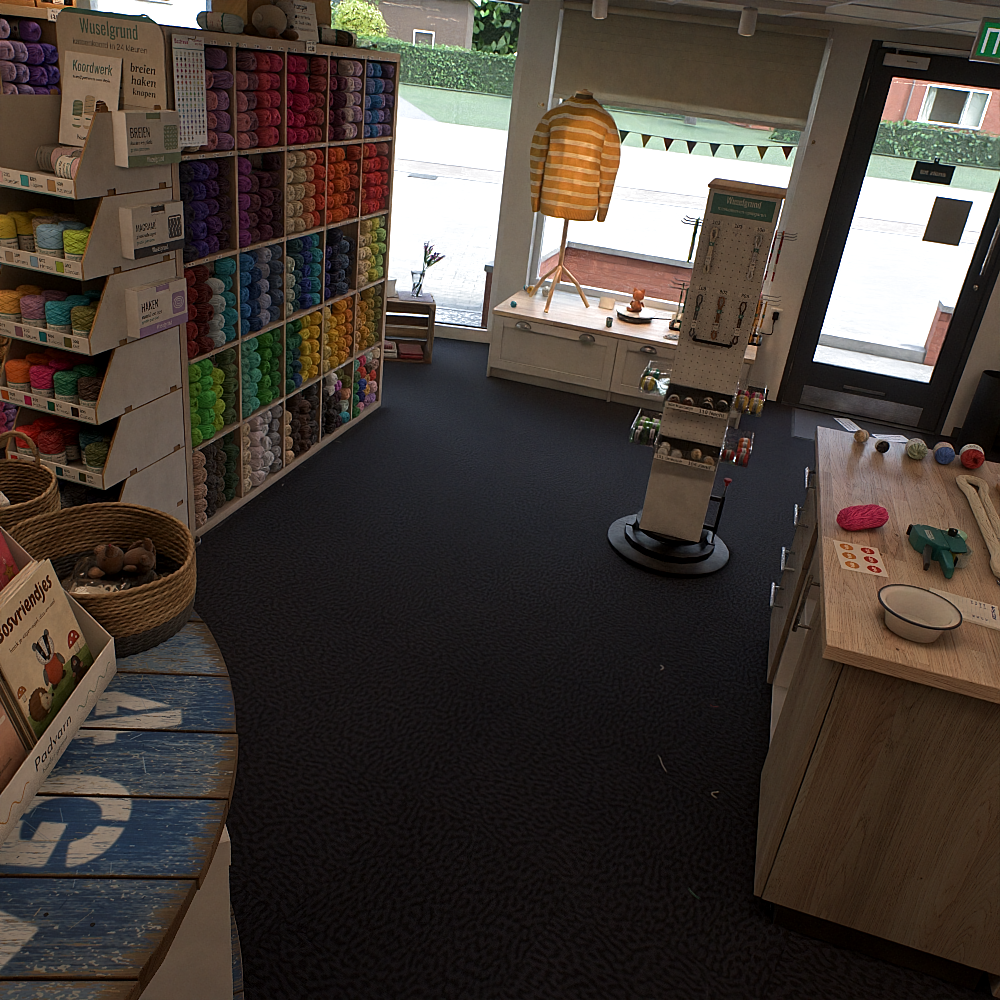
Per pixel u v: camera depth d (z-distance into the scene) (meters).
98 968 1.119
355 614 3.194
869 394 5.816
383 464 4.367
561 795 2.515
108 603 1.589
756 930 2.185
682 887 2.276
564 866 2.293
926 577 2.129
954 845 1.940
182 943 1.645
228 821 2.298
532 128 5.758
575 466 4.617
